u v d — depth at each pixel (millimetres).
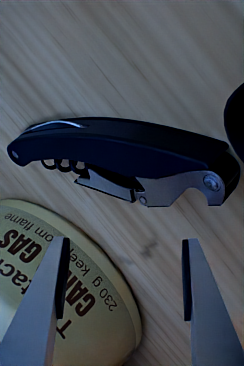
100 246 400
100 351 389
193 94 299
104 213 380
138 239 377
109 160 328
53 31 324
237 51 273
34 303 254
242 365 229
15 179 410
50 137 343
